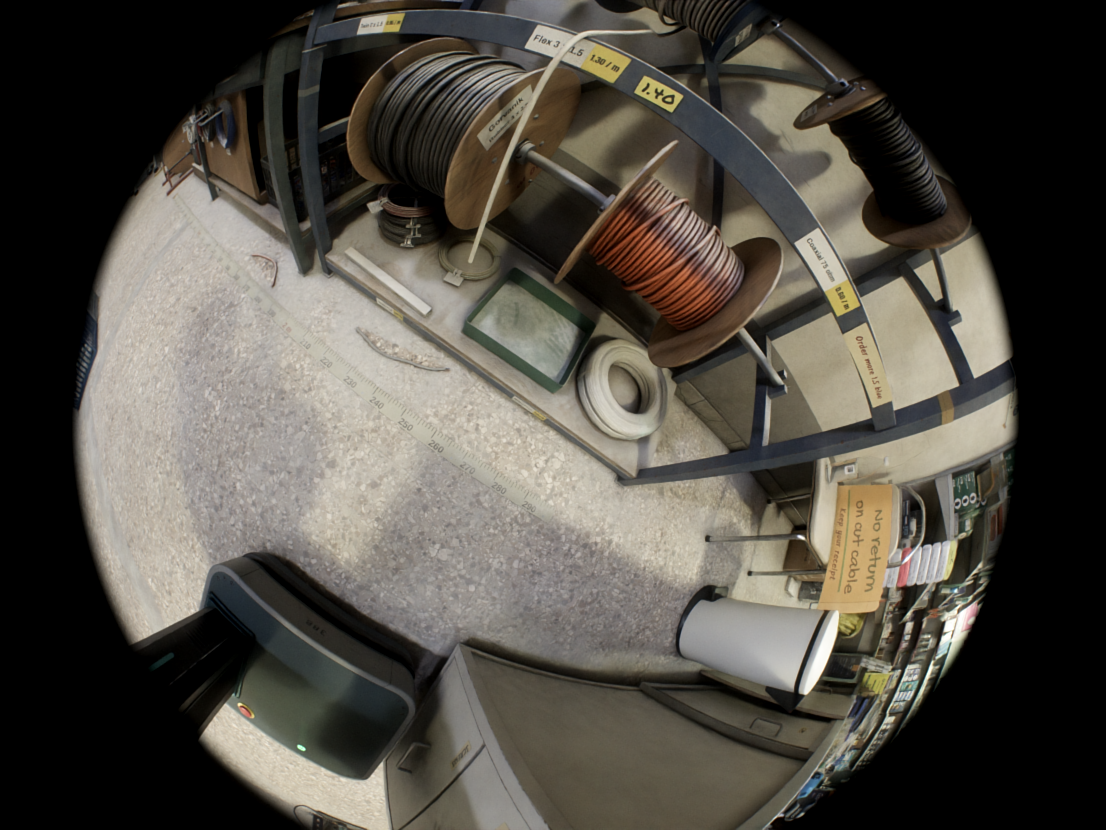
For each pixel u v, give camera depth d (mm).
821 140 194
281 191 352
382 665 394
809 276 485
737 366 865
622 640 803
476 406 810
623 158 512
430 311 711
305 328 645
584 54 116
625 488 940
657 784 169
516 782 155
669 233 374
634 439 874
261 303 584
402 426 715
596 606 801
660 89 128
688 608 927
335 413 648
